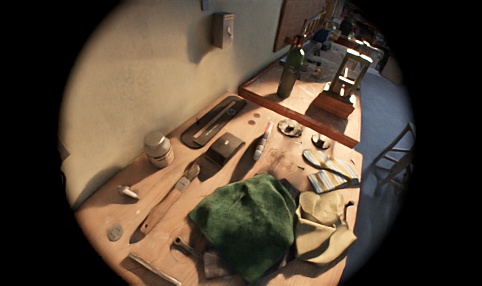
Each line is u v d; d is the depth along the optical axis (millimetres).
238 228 324
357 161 519
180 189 390
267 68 955
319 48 1477
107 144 356
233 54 639
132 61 319
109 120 336
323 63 1186
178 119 545
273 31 853
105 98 306
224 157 443
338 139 673
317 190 427
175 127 551
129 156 433
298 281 287
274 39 920
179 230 339
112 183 390
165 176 423
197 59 486
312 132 596
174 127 547
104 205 349
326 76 1017
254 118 619
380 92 3044
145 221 330
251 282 274
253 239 311
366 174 1573
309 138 572
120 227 323
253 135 556
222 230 328
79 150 298
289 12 859
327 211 385
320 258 310
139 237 317
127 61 310
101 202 353
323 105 728
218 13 430
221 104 652
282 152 517
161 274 268
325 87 711
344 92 668
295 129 589
